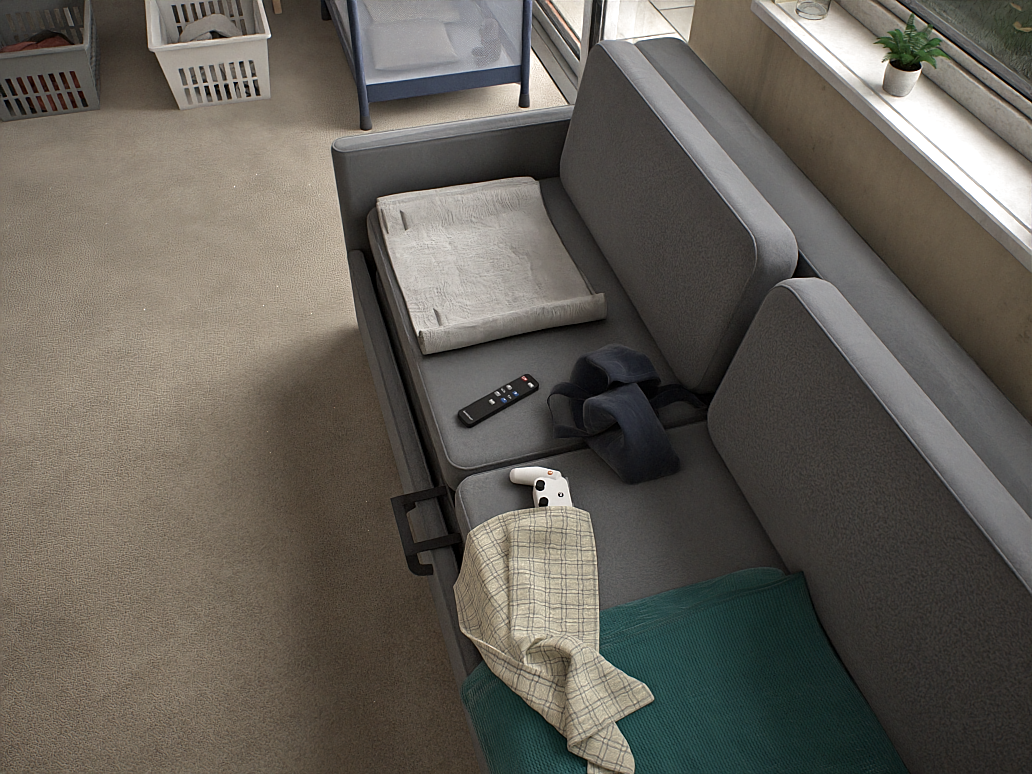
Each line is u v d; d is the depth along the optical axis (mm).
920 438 1256
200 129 3255
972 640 1156
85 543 2059
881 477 1292
